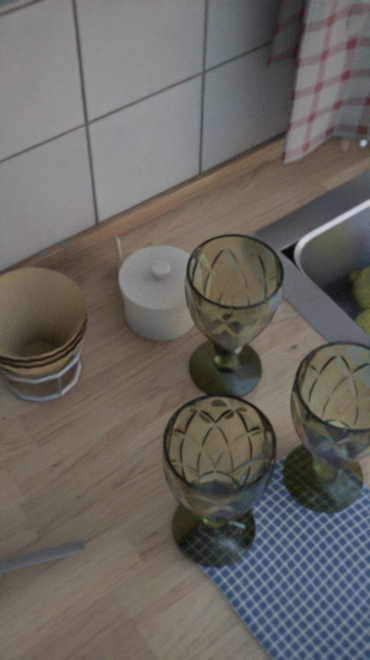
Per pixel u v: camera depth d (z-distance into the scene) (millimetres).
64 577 765
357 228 1083
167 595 757
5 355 782
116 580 764
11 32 731
